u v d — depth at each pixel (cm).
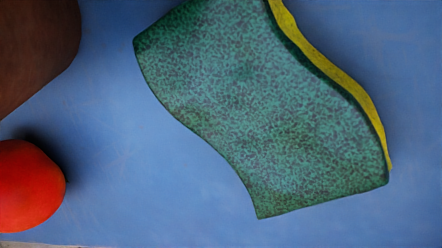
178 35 17.2
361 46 17.7
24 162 23.4
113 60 21.9
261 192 19.3
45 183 23.7
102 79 22.6
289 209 19.2
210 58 17.2
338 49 18.0
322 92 16.3
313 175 18.1
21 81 17.4
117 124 23.7
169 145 23.1
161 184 24.5
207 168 23.0
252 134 18.2
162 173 24.2
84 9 21.1
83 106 23.9
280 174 18.6
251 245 24.4
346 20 17.4
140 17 20.3
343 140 16.9
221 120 18.4
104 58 22.0
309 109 16.8
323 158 17.6
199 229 25.1
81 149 25.4
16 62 16.6
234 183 22.9
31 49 17.4
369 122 16.5
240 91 17.5
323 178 18.0
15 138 26.8
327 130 17.0
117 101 23.0
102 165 25.4
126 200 26.0
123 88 22.5
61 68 21.4
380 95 18.3
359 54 17.9
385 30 17.1
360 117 16.3
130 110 22.9
